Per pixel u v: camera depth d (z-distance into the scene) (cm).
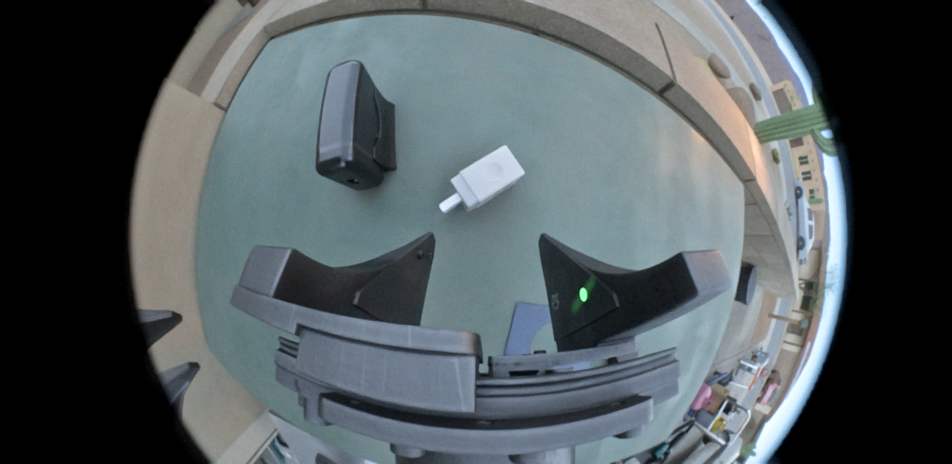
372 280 6.8
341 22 17.1
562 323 10.3
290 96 16.8
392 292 8.3
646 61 19.4
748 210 37.1
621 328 5.5
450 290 19.4
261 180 16.7
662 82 21.5
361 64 11.7
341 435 17.6
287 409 16.5
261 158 16.6
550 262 12.4
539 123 20.2
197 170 12.8
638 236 21.6
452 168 19.3
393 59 18.4
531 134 20.1
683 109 24.0
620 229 21.3
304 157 17.5
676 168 22.5
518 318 20.0
